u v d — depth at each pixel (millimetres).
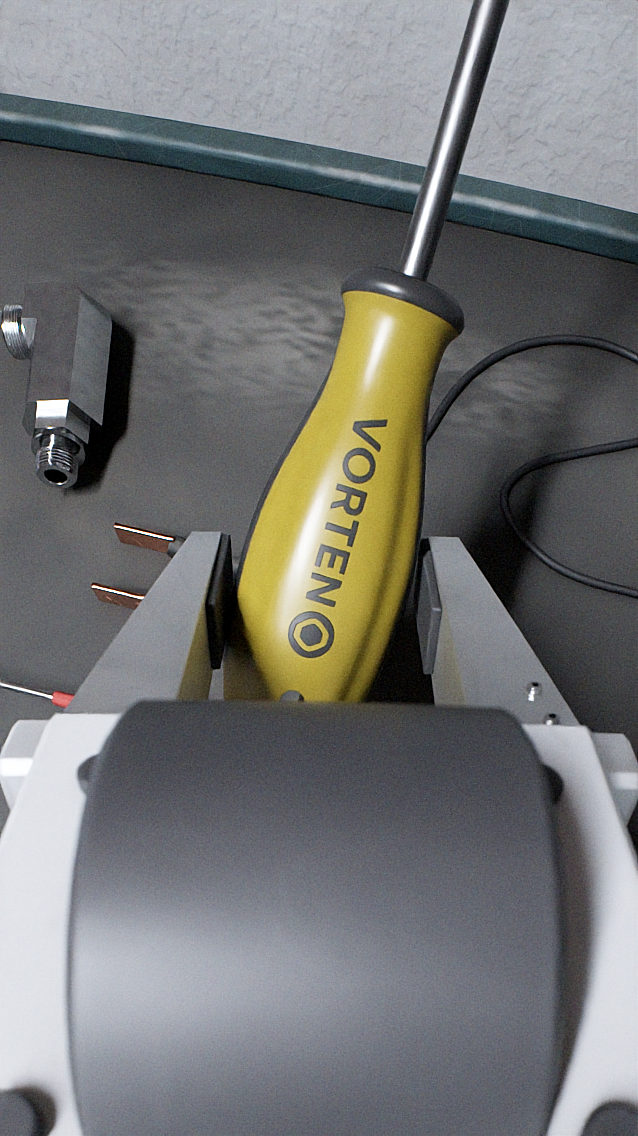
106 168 283
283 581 152
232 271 274
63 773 84
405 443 145
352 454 143
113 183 282
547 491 258
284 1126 52
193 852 51
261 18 267
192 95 301
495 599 148
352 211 276
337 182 273
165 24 277
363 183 270
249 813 52
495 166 297
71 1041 51
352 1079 51
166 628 138
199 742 57
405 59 268
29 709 254
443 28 255
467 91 124
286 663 160
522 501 258
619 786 107
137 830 52
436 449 261
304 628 155
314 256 274
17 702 254
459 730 59
